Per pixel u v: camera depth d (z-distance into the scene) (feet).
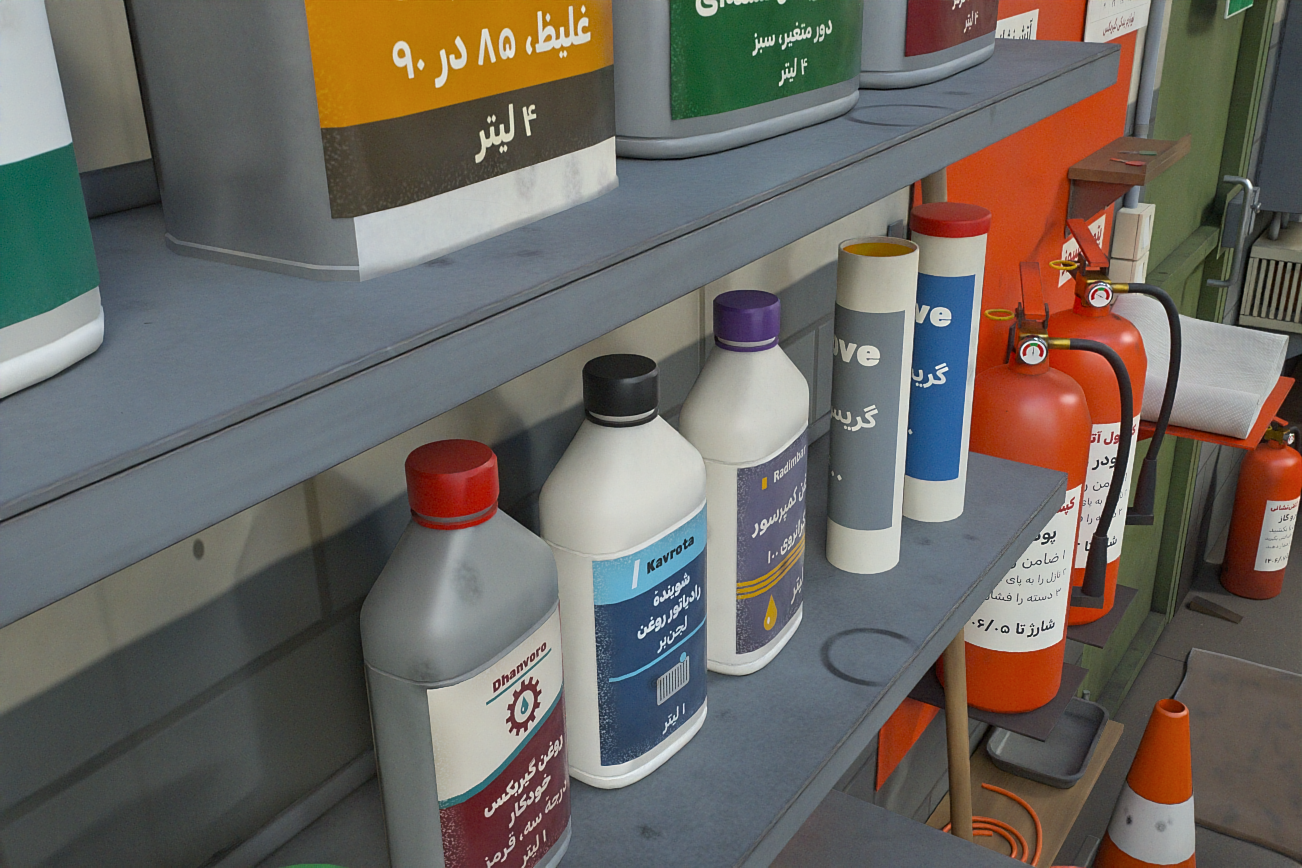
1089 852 8.039
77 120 1.779
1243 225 8.859
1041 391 4.607
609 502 2.130
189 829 2.217
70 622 1.935
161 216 1.698
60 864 2.012
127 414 1.076
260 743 2.314
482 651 1.849
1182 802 7.171
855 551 3.031
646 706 2.312
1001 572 3.174
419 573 1.828
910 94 2.482
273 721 2.329
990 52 2.856
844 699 2.593
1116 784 9.015
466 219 1.530
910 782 5.656
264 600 2.249
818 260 3.809
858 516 2.991
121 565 1.020
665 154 1.955
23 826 1.942
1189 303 9.415
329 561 2.363
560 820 2.143
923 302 3.074
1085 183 5.729
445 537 1.839
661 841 2.225
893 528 3.026
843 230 3.911
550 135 1.638
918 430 3.199
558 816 2.132
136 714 2.072
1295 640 10.628
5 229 1.076
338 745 2.488
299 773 2.414
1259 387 6.023
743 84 1.996
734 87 1.981
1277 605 11.124
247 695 2.263
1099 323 5.210
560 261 1.474
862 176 2.023
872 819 4.419
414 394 1.262
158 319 1.305
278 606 2.280
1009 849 5.791
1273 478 10.747
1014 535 3.211
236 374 1.158
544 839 2.100
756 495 2.505
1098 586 4.973
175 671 2.119
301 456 1.155
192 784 2.201
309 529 2.304
